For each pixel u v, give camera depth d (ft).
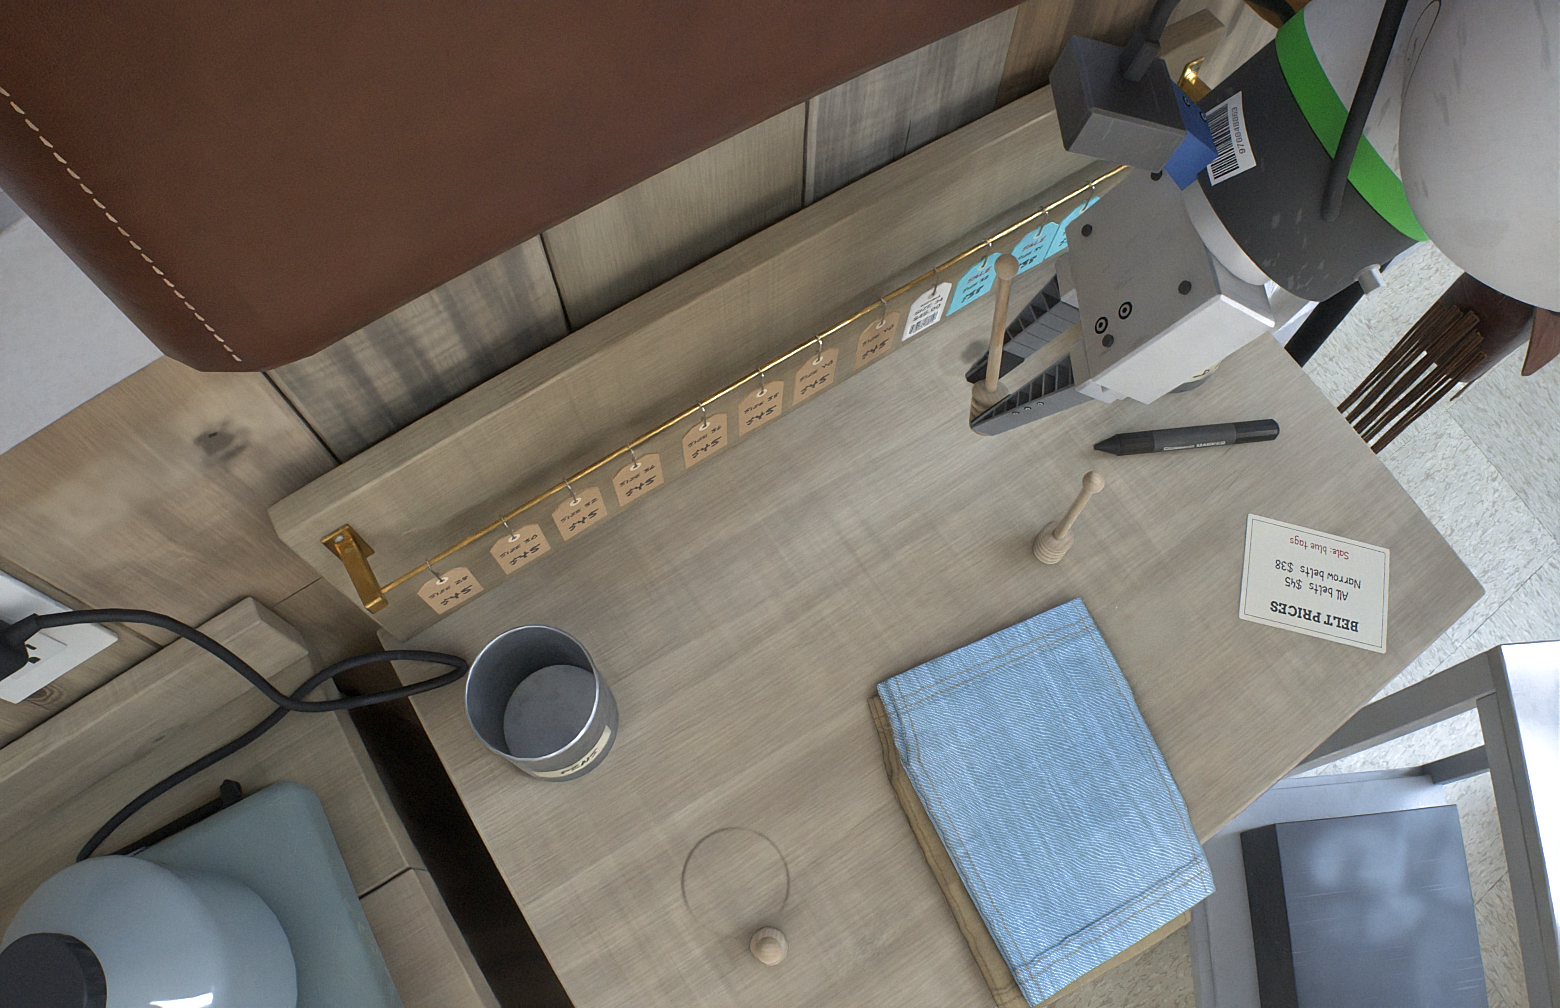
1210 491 2.260
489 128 0.688
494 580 2.137
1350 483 2.269
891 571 2.190
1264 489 2.262
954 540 2.216
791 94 0.854
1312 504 2.249
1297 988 3.503
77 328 1.107
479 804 2.004
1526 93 0.682
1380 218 1.195
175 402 1.387
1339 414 2.336
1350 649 2.120
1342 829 3.722
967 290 2.040
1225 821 1.988
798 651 2.125
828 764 2.038
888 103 1.818
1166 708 2.077
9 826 1.853
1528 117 0.686
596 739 1.893
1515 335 3.042
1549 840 2.006
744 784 2.023
